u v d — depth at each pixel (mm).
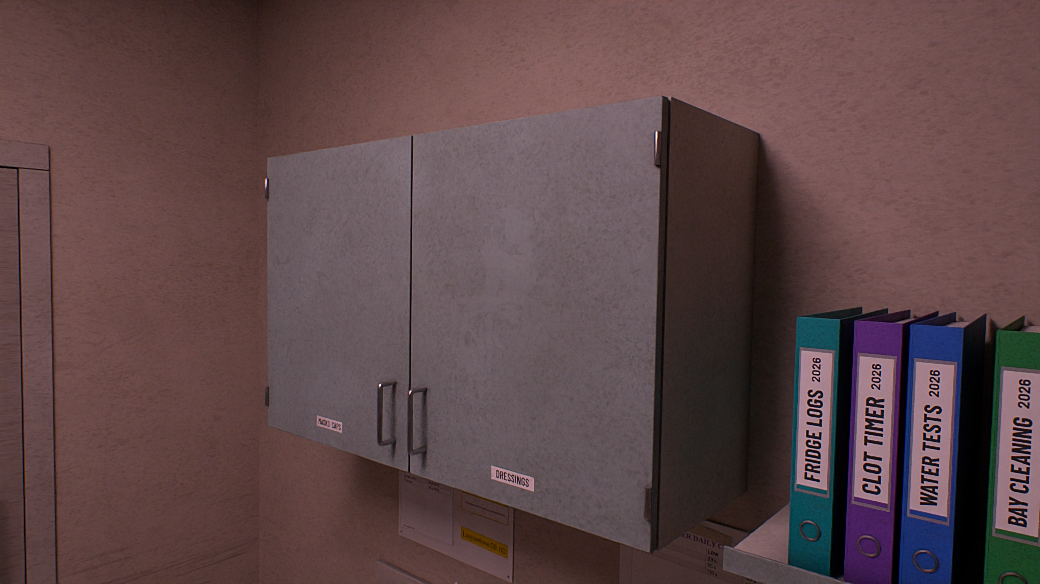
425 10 1661
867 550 773
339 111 1903
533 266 1025
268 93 2146
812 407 807
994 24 923
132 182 1911
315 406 1417
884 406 757
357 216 1306
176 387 2030
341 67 1891
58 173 1773
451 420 1150
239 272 2166
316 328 1407
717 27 1178
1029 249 905
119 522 1925
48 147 1744
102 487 1887
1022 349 675
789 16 1099
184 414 2052
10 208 1689
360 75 1836
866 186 1032
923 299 986
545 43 1424
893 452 753
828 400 795
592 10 1345
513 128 1043
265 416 2210
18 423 1721
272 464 2190
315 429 1419
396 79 1739
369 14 1804
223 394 2144
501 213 1064
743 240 1103
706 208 990
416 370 1206
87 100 1817
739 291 1100
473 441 1117
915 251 991
